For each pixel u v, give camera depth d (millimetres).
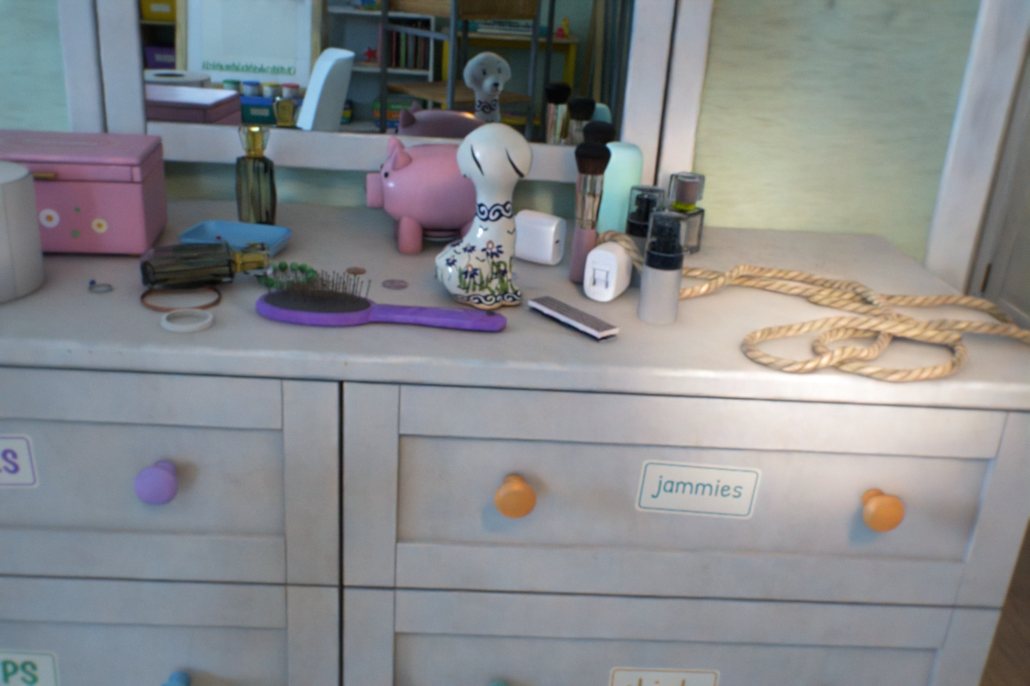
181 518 842
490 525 855
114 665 898
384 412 802
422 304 890
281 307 829
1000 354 867
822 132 1197
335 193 1205
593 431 815
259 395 793
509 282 893
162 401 792
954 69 1174
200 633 888
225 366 774
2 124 1161
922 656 925
